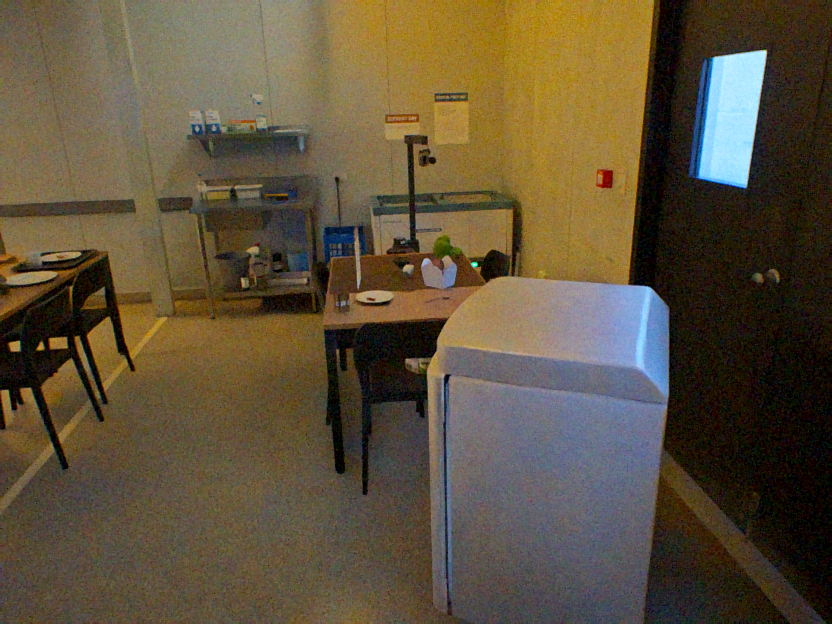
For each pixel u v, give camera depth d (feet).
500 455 5.587
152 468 9.492
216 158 16.668
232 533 7.980
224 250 17.487
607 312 6.168
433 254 12.046
